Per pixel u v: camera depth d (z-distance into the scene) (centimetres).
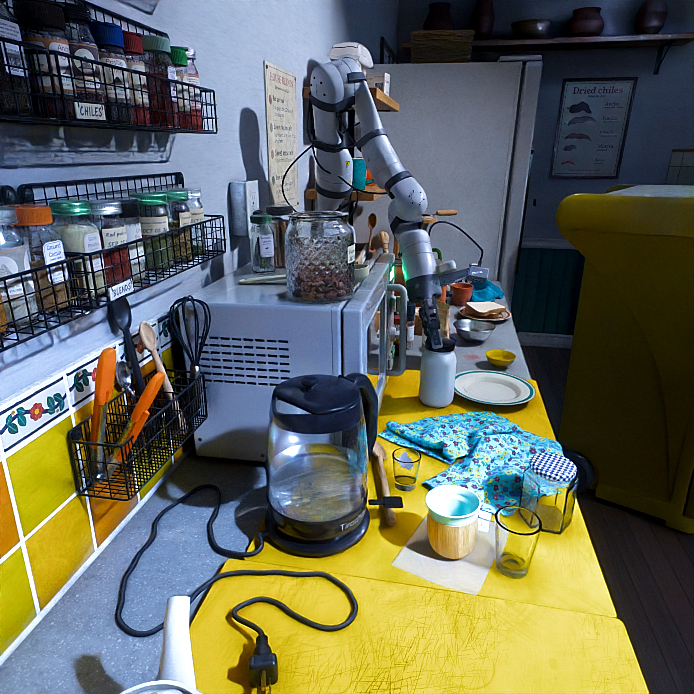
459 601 68.4
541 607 67.8
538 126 378.5
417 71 219.8
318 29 175.0
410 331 153.9
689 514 219.1
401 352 119.6
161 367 82.5
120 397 79.1
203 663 59.9
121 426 79.9
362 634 63.6
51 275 55.0
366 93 120.4
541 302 418.2
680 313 202.6
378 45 297.4
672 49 350.6
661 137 367.8
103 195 74.1
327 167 131.2
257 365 89.9
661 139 368.2
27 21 54.7
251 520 84.2
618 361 221.8
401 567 74.4
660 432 219.9
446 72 218.0
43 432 65.1
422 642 62.7
